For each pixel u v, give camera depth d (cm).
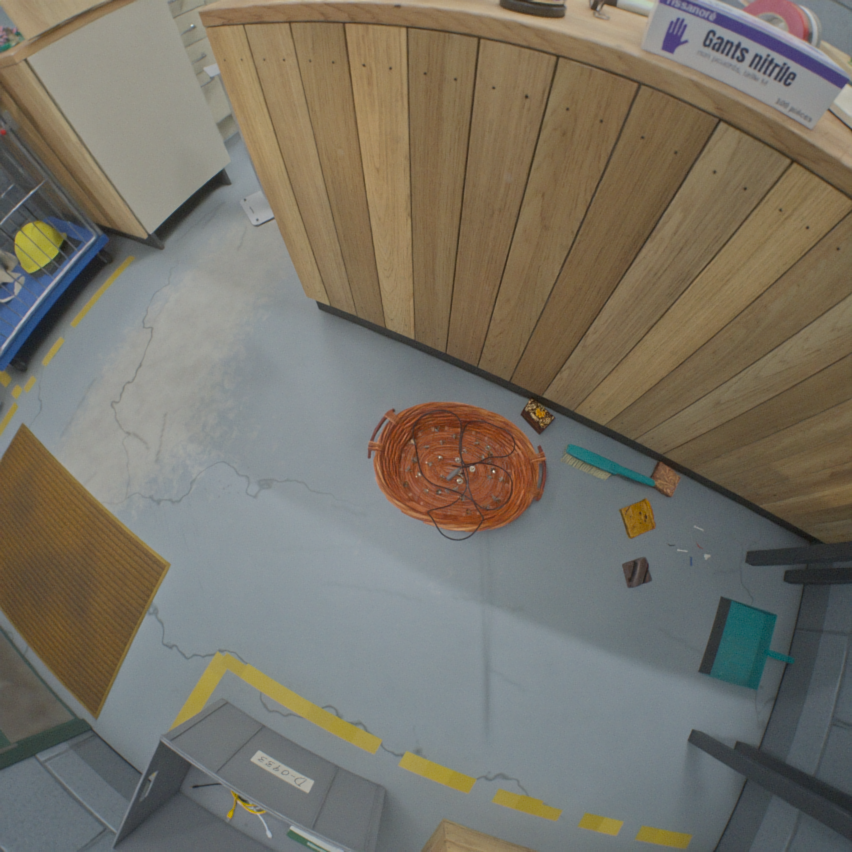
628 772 72.7
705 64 25.2
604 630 87.5
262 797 51.7
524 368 91.8
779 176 28.8
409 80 39.4
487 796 71.6
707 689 80.0
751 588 90.0
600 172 40.7
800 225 31.1
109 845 43.4
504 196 51.3
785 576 90.1
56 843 36.6
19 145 69.2
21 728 54.2
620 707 79.7
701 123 28.8
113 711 73.7
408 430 101.8
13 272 111.5
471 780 73.4
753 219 34.4
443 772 74.2
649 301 55.2
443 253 68.9
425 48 34.5
